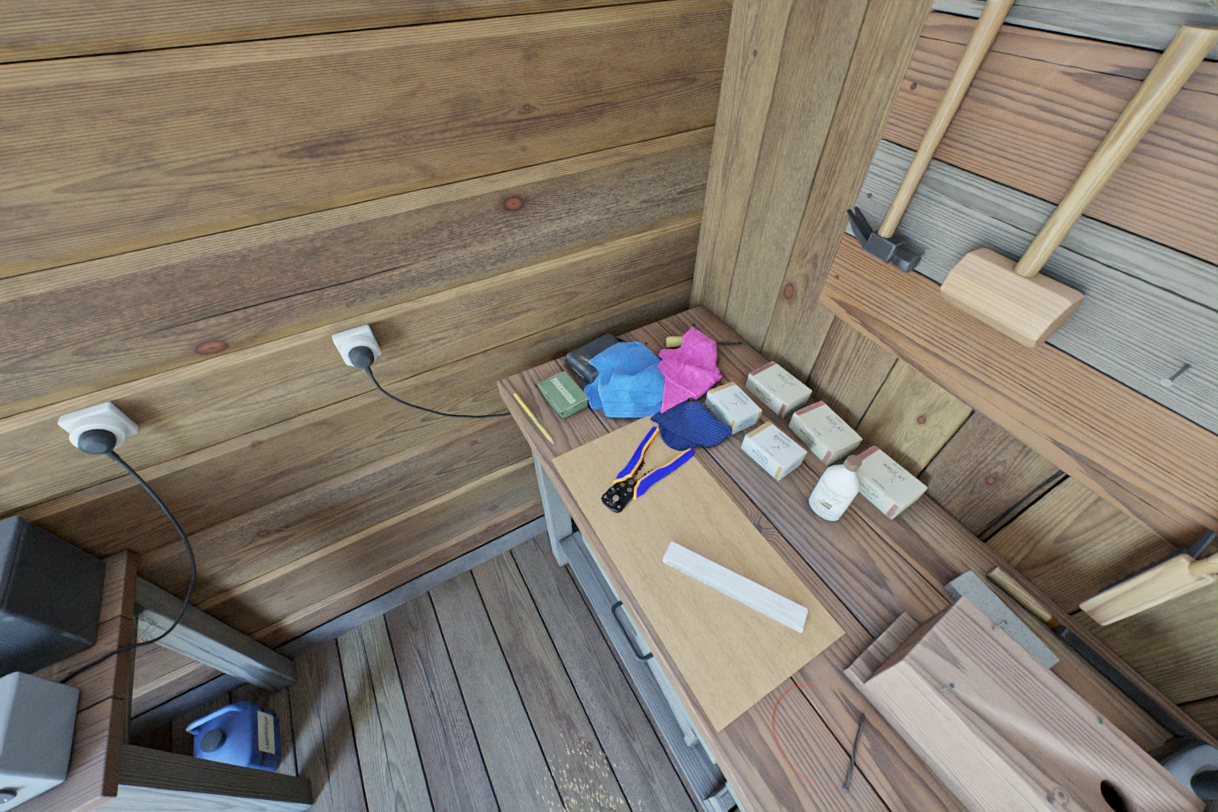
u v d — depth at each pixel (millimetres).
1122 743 535
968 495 852
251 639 1331
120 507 912
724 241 1159
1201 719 671
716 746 647
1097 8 495
